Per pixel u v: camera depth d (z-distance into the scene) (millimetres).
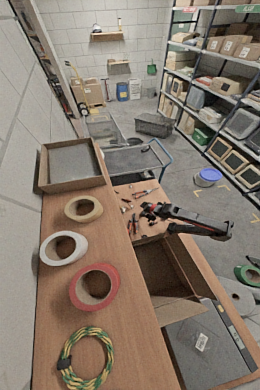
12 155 404
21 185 398
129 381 237
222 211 1872
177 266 665
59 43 2991
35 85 841
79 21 2778
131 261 350
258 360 558
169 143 2834
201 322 600
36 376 244
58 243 381
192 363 532
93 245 376
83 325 281
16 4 2457
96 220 420
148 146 1451
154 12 2881
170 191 2100
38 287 322
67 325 282
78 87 3407
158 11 2880
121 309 294
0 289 246
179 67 2521
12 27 787
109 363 246
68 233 352
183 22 2253
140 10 2818
